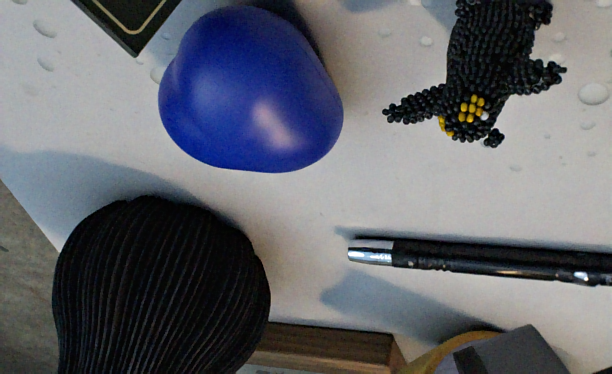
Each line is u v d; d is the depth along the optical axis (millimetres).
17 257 2468
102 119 324
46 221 430
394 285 383
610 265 302
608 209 284
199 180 346
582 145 258
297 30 228
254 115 222
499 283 353
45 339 3195
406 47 241
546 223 303
